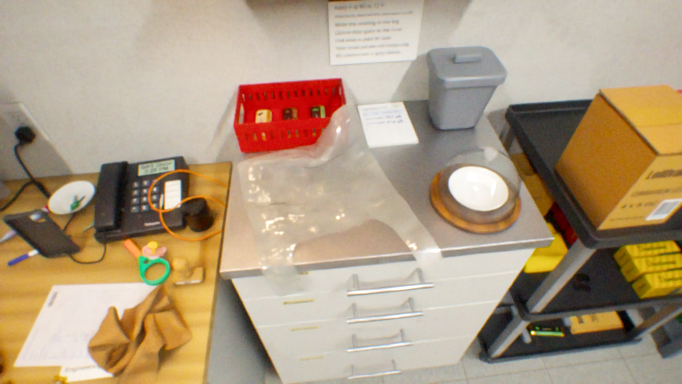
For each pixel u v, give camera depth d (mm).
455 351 1188
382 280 773
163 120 934
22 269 829
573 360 1391
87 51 783
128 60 808
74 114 892
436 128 890
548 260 1044
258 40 808
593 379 1346
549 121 953
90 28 749
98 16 734
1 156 960
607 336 1281
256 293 758
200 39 792
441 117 851
